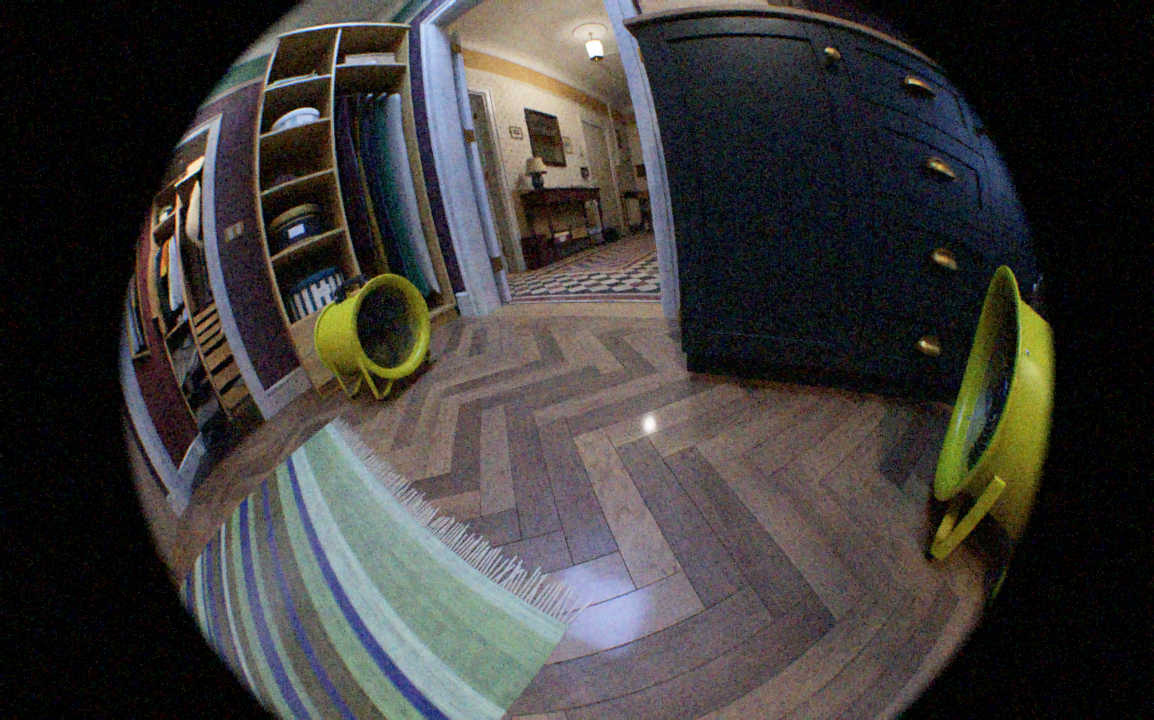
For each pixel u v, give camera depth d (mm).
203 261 584
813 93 238
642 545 374
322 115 656
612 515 431
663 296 1091
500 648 248
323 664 138
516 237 2746
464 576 349
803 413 522
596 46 1743
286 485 528
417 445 662
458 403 813
